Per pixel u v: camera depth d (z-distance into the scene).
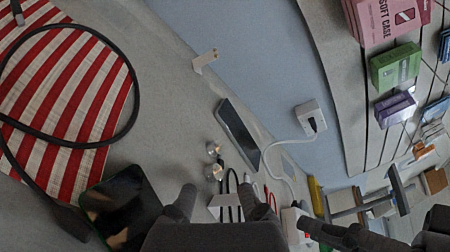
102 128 0.154
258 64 0.409
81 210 0.112
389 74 0.321
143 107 0.209
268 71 0.424
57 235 0.087
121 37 0.209
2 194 0.061
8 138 0.075
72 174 0.115
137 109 0.193
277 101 0.504
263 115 0.550
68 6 0.142
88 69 0.155
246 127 0.452
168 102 0.250
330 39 0.328
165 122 0.232
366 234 0.094
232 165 0.333
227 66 0.412
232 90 0.471
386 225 5.756
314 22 0.302
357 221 1.083
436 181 1.144
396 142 0.689
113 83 0.179
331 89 0.441
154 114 0.221
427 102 0.459
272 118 0.562
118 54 0.198
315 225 0.129
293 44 0.364
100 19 0.183
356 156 0.767
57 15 0.127
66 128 0.122
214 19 0.322
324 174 0.963
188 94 0.298
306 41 0.356
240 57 0.394
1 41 0.071
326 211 0.520
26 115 0.092
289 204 0.529
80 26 0.149
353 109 0.502
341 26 0.301
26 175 0.078
